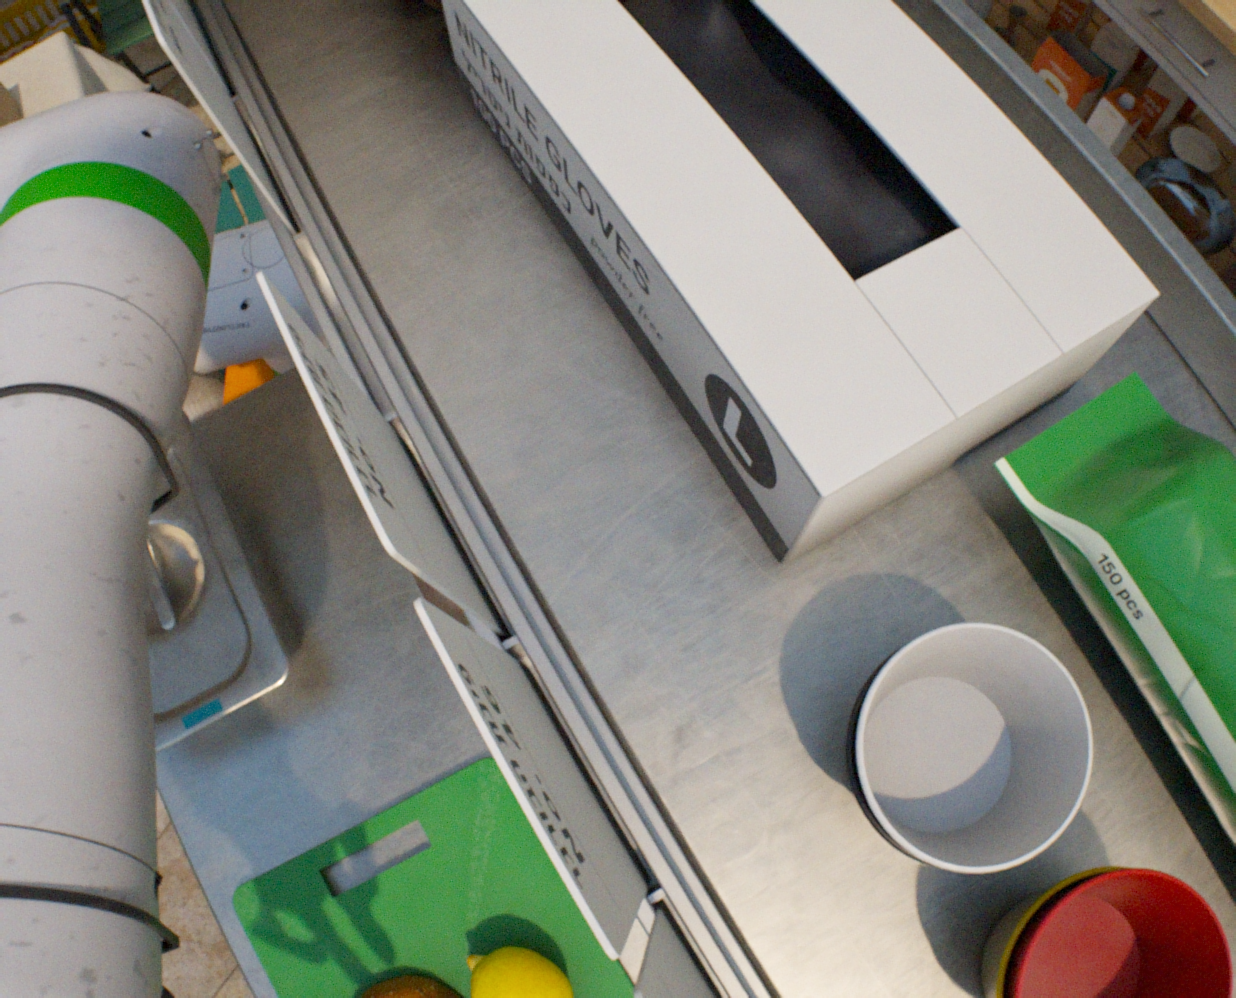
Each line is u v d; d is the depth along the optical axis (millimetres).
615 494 283
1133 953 220
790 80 286
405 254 313
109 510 328
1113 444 255
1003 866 200
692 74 283
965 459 285
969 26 312
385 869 669
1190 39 1221
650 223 239
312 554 755
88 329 354
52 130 434
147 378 374
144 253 395
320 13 357
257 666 657
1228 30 1116
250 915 644
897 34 264
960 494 281
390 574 748
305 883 654
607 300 302
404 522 185
